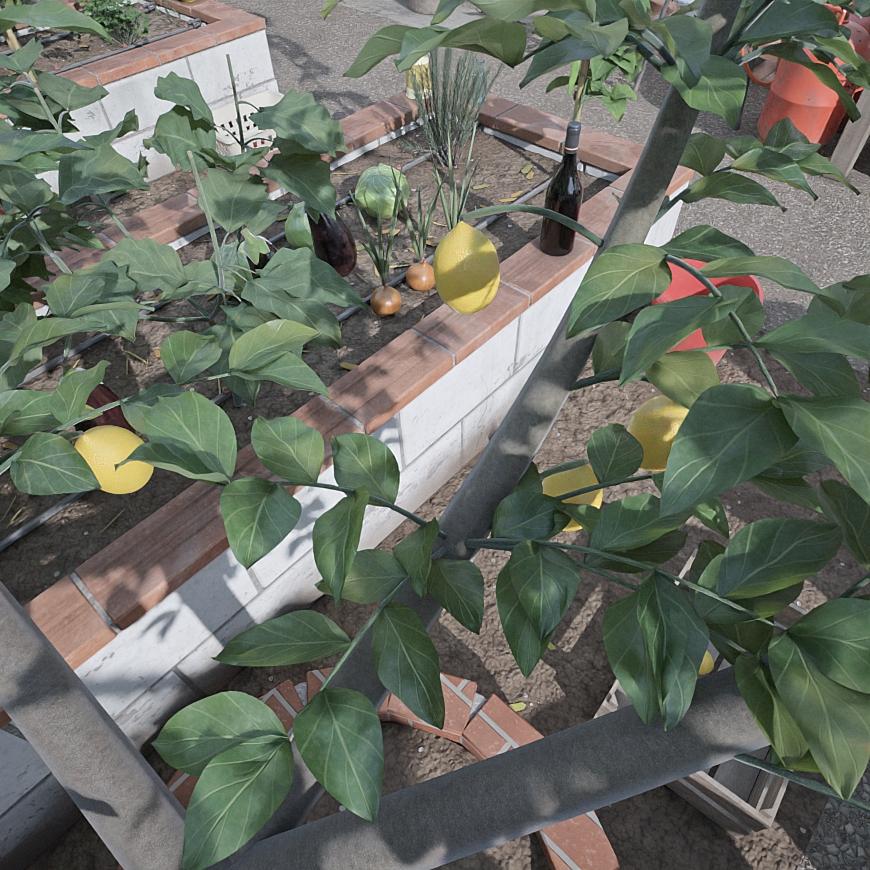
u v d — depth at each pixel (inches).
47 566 41.58
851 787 9.69
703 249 15.40
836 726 10.19
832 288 16.91
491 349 54.89
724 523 16.60
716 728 12.06
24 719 15.71
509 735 42.08
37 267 40.72
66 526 43.58
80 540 42.79
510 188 70.92
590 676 50.38
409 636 13.81
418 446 54.13
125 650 38.75
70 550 42.33
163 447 12.48
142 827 15.82
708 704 12.27
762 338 11.65
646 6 55.94
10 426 17.31
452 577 16.48
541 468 63.87
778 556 12.34
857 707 10.29
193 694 47.53
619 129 111.63
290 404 50.42
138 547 39.40
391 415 47.48
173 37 98.54
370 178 64.12
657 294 13.57
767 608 12.16
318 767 11.45
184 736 12.45
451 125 71.13
